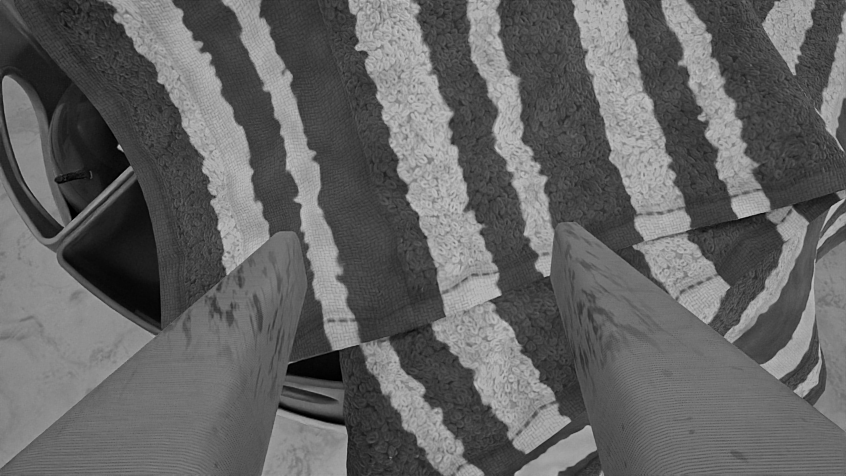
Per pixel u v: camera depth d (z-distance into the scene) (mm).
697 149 159
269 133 160
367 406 147
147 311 223
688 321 80
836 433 63
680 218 159
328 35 148
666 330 79
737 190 157
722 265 162
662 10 160
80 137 204
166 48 152
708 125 159
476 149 152
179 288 165
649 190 160
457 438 148
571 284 94
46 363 262
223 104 160
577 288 91
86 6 143
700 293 159
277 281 94
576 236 101
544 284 157
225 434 69
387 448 146
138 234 194
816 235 186
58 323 269
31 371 260
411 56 146
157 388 73
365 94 149
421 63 147
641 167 160
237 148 164
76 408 71
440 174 150
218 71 155
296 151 157
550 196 156
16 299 273
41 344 265
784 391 69
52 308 272
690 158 160
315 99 153
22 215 178
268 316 88
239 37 150
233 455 70
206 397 71
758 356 187
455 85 149
